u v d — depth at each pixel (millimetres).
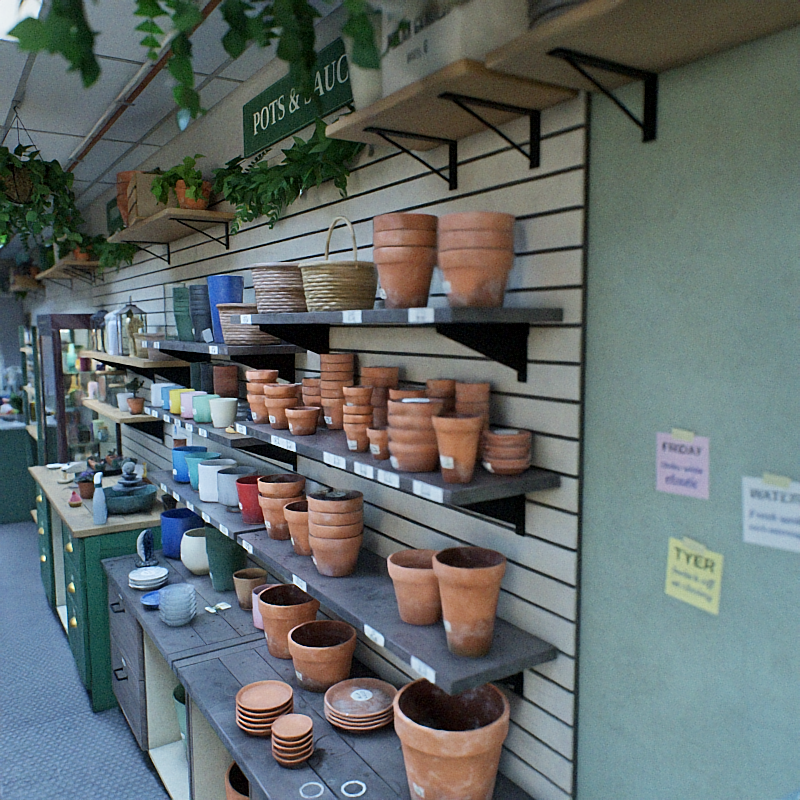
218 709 2004
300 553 2139
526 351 1548
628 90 1313
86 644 3343
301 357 2516
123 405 4186
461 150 1698
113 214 4922
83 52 1042
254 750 1810
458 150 1708
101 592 3345
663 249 1272
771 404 1124
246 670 2228
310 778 1697
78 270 5669
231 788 2205
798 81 1059
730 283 1169
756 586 1165
